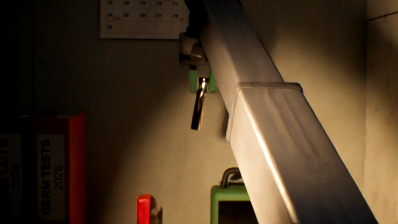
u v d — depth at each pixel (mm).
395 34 1303
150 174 1467
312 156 641
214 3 1008
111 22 1437
